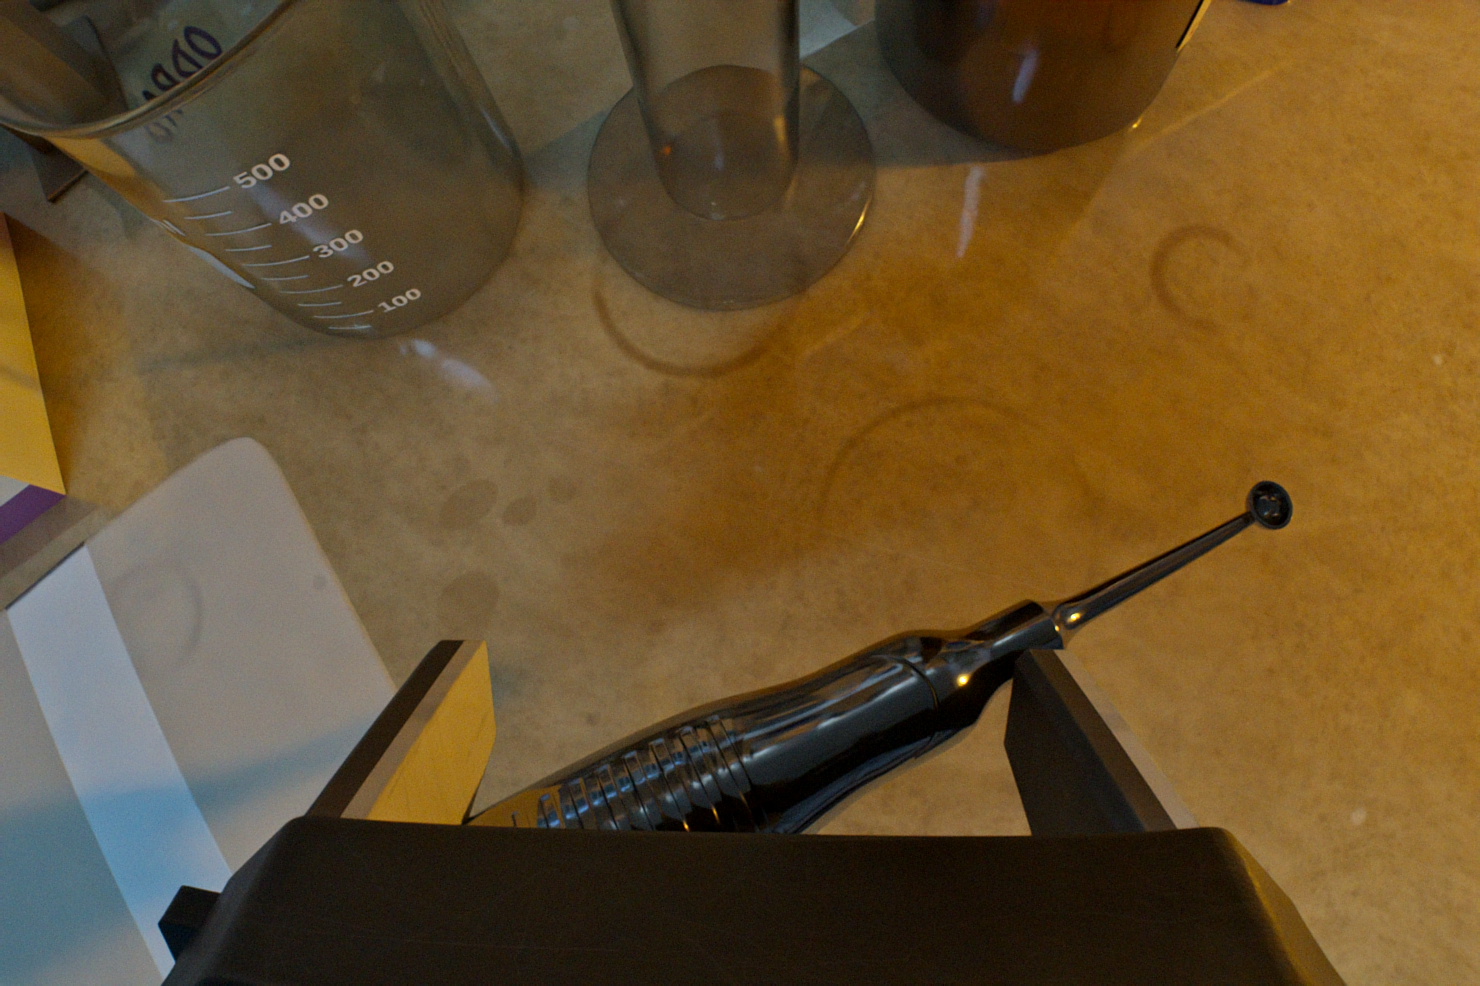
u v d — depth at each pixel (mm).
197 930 83
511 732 239
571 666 241
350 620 248
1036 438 245
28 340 274
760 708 141
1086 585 236
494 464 254
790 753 136
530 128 275
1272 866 217
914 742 142
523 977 69
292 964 68
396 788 111
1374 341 243
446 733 131
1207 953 68
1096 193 258
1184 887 76
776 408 252
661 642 241
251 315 270
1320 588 231
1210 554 235
